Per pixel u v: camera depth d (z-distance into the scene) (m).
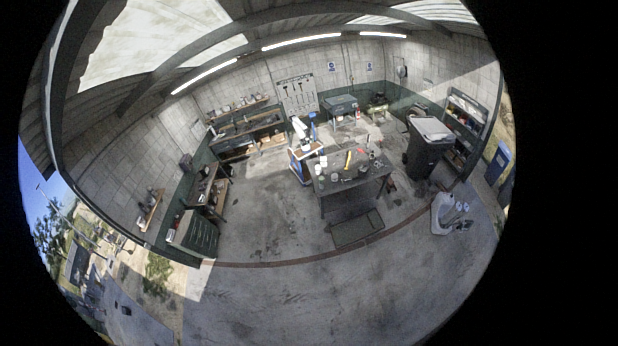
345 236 1.681
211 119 3.812
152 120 2.032
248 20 0.883
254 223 2.512
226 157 4.221
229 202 3.118
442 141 1.015
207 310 1.220
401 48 1.853
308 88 3.516
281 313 1.097
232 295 1.459
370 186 2.008
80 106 0.391
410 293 0.503
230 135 3.737
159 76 1.111
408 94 2.389
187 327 0.850
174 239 1.619
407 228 1.293
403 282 0.720
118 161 1.243
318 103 3.782
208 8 0.530
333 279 1.309
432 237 0.879
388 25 1.349
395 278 0.851
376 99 3.129
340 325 0.676
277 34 1.803
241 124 4.072
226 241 2.342
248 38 1.634
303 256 1.759
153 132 2.026
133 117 1.604
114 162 1.173
